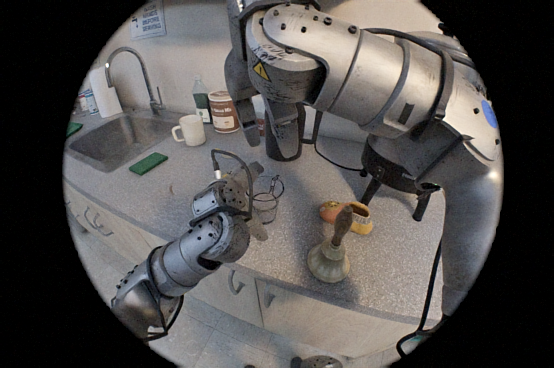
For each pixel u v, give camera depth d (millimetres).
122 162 604
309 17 98
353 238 408
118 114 993
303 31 96
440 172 129
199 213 229
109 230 805
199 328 937
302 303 478
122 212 438
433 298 299
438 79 98
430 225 436
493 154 99
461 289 98
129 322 150
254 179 333
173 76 875
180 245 208
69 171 558
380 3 489
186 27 715
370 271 348
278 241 398
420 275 337
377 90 106
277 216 452
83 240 1274
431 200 508
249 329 955
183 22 705
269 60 104
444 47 236
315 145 699
